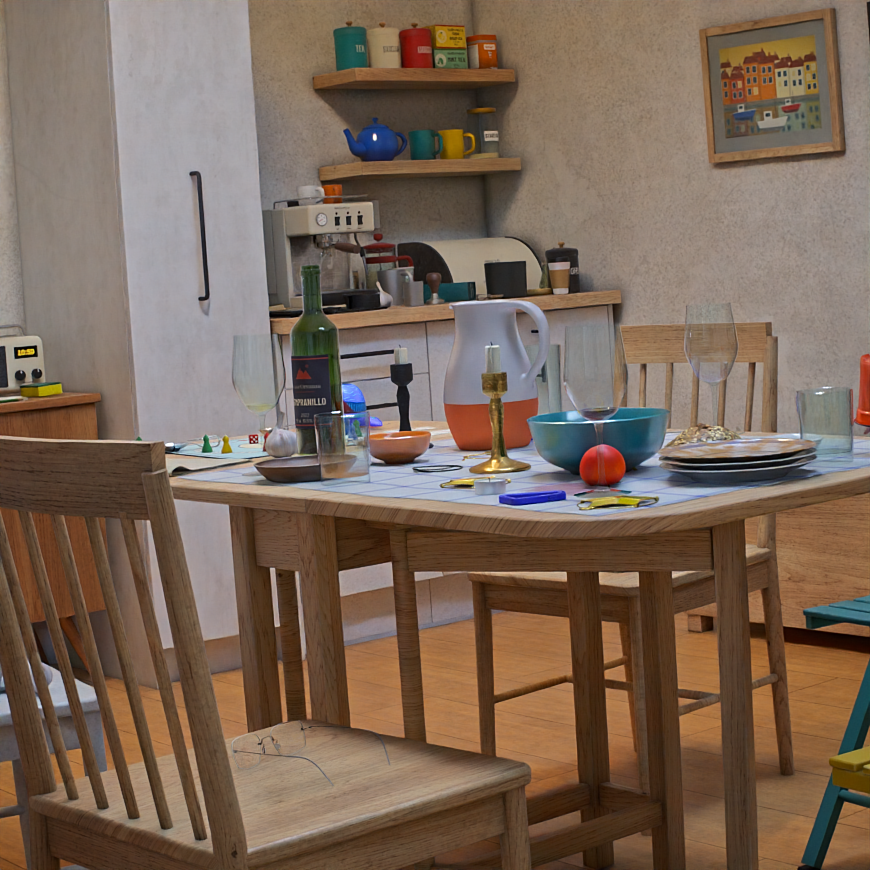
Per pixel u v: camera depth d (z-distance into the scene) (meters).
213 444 3.377
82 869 2.720
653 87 5.589
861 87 4.989
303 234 5.433
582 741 3.197
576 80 5.839
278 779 2.201
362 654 5.162
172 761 2.313
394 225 6.014
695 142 5.484
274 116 5.724
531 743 4.088
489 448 2.942
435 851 2.113
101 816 2.087
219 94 4.920
